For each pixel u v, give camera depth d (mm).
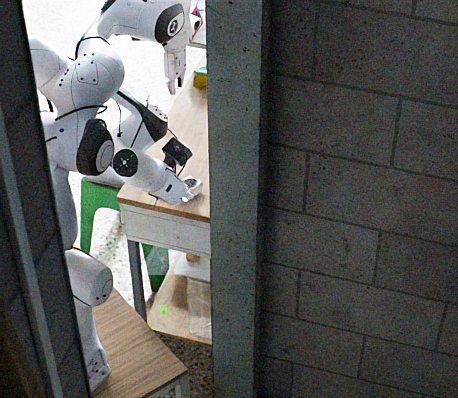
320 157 2257
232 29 1985
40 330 1134
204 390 3002
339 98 2123
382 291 2497
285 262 2541
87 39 2008
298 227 2437
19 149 1008
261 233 2454
